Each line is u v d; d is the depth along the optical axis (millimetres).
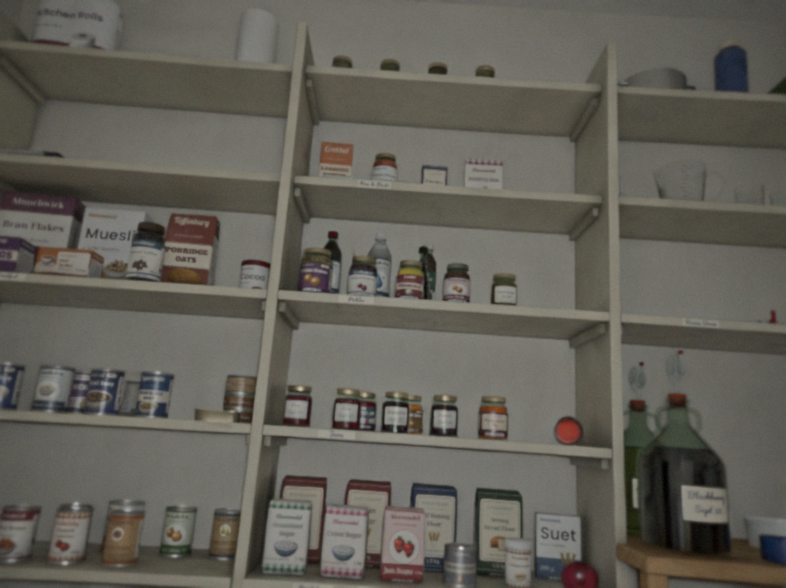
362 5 2012
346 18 2000
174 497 1654
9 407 1477
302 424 1467
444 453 1692
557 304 1795
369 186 1592
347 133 1908
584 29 2006
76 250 1536
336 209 1755
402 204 1686
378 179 1634
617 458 1406
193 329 1758
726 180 1894
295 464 1678
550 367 1752
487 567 1514
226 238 1822
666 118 1777
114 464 1671
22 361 1729
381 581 1371
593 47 1992
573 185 1882
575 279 1783
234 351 1746
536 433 1709
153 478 1664
